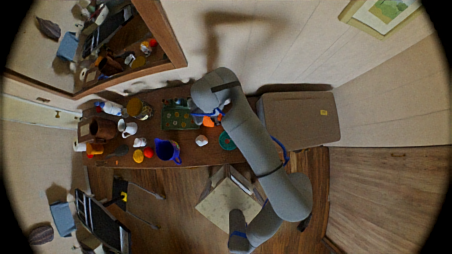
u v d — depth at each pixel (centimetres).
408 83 27.2
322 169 146.8
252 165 25.5
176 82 70.5
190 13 28.3
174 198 143.0
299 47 46.3
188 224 139.2
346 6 19.8
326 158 148.3
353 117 80.4
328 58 52.2
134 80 57.7
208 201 75.3
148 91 74.7
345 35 33.1
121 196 126.6
